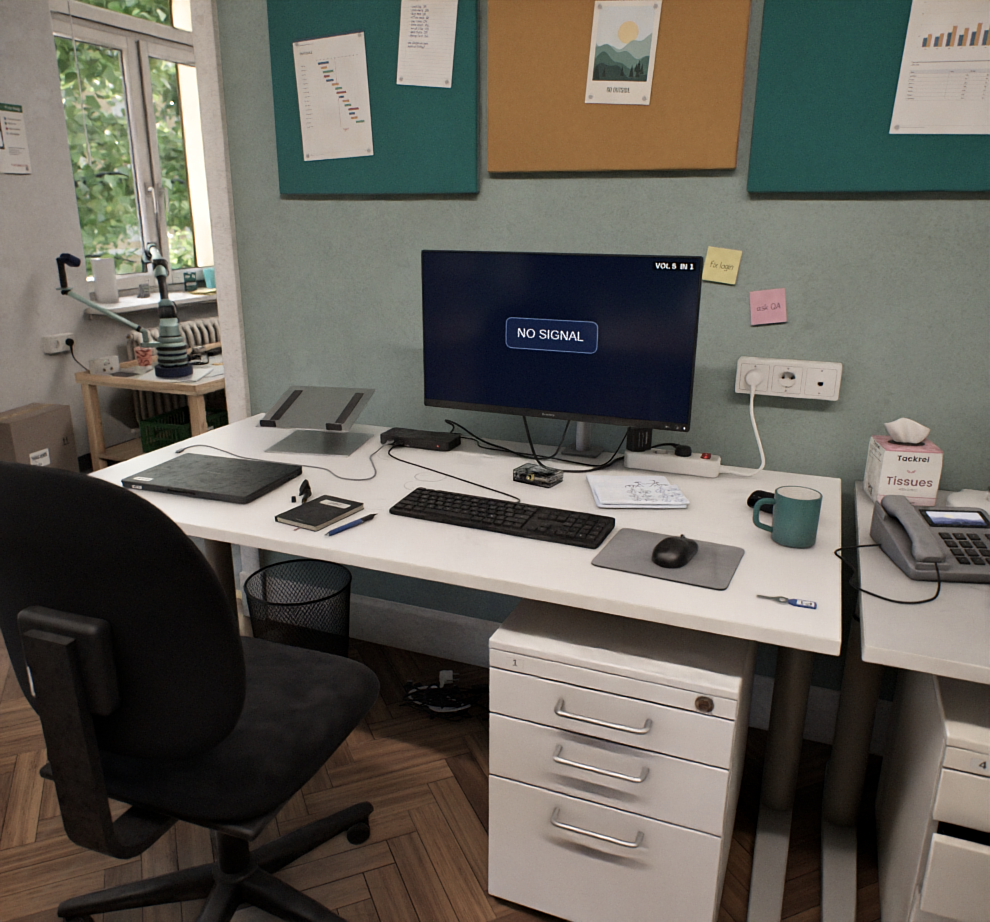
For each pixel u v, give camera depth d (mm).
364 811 1746
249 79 2220
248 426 2306
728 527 1586
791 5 1675
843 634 2018
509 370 1823
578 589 1326
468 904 1613
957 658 1126
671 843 1399
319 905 1487
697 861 1389
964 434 1795
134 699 1139
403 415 2326
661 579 1362
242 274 2403
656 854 1417
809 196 1782
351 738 2117
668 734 1343
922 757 1340
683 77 1788
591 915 1509
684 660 1362
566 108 1899
